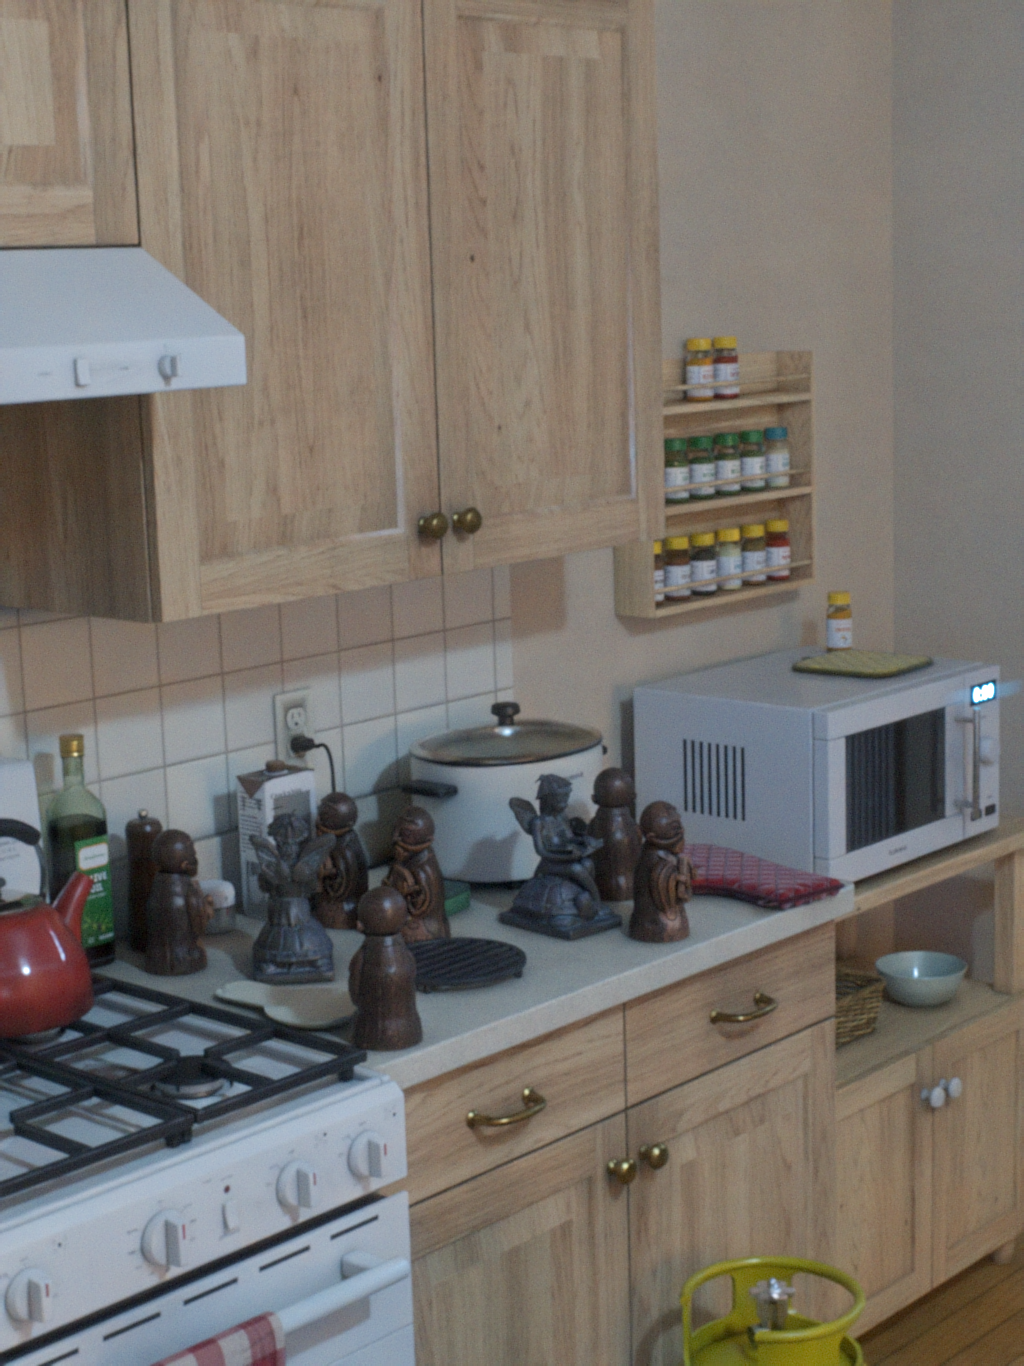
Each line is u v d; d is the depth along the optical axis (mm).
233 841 3139
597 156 3093
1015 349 4092
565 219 3057
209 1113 2297
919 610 4307
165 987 2796
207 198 2605
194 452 2625
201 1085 2426
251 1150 2300
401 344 2852
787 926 3047
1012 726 4212
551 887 2973
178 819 3081
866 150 4138
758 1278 2929
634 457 3214
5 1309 2087
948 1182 3836
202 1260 2261
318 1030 2620
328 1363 2404
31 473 2732
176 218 2572
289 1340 2358
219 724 3119
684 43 3727
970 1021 3859
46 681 2899
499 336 2984
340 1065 2428
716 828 3630
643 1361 2950
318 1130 2363
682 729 3646
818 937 3155
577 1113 2801
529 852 3181
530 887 2993
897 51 4159
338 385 2781
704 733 3618
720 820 3623
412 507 2893
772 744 3533
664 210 3729
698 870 3158
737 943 2966
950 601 4260
